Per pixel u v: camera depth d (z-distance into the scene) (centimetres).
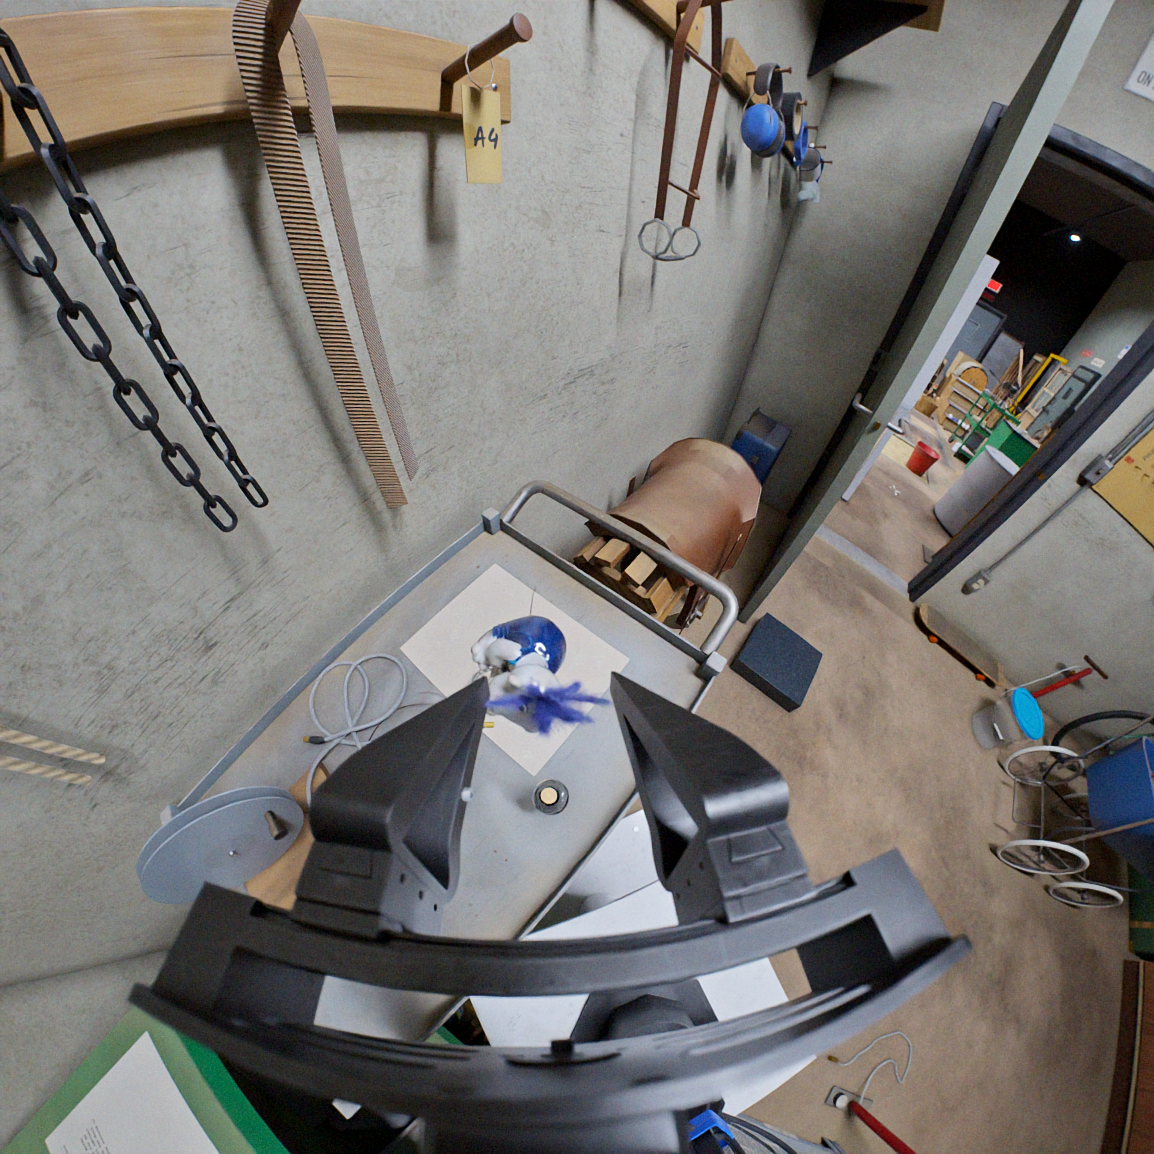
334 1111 22.8
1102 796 54.1
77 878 17.0
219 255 13.8
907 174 54.0
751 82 30.8
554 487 58.9
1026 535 100.3
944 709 130.4
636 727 10.4
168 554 22.8
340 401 31.8
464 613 52.6
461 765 10.1
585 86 21.6
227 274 15.3
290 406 27.3
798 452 166.2
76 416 11.2
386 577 53.6
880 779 113.4
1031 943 60.4
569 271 44.1
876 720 128.3
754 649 136.3
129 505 17.7
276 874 27.9
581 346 58.3
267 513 31.3
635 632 52.7
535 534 86.2
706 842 5.9
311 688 43.8
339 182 14.1
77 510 13.7
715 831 5.9
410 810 6.3
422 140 18.0
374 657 47.1
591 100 23.5
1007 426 206.8
